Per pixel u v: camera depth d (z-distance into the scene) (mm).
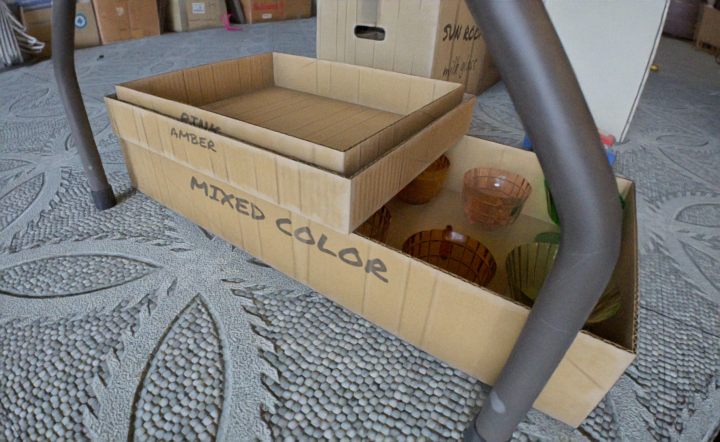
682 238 486
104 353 302
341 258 330
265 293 375
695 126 998
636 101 752
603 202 131
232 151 338
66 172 580
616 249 139
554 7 760
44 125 770
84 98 946
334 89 607
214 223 439
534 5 119
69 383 274
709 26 3911
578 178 131
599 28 730
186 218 482
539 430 262
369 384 294
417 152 374
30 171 580
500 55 130
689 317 357
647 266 431
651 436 250
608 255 138
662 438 247
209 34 2029
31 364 283
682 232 499
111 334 320
